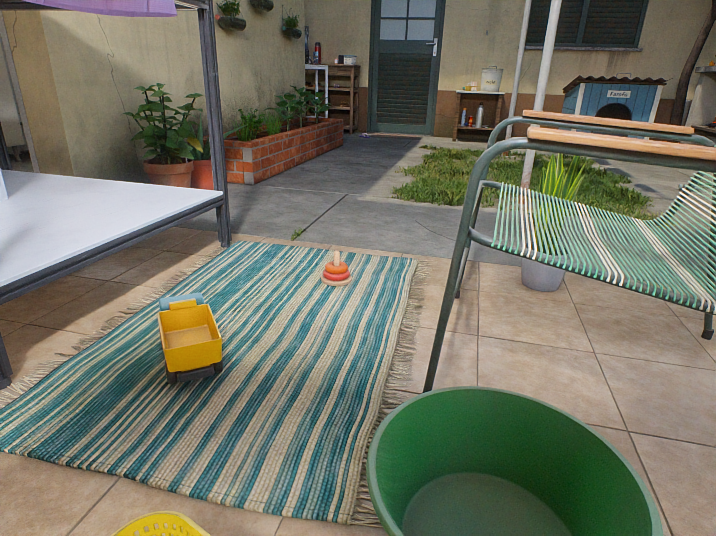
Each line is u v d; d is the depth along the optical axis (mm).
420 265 1706
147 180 2553
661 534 543
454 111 5583
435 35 5383
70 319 1259
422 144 4994
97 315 1284
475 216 1348
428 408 771
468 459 800
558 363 1136
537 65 5204
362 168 3533
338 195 2693
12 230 1234
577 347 1209
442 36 5354
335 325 1259
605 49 4965
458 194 2640
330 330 1234
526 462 772
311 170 3390
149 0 293
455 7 5189
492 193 2773
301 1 4337
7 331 1191
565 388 1043
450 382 1050
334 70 5458
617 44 4977
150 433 861
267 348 1142
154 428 873
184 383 1003
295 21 4071
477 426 795
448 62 5412
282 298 1402
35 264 1025
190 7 1506
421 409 764
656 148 656
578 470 709
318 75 5824
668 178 3561
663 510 749
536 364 1129
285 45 4107
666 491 785
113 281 1497
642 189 3140
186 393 972
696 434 917
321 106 4372
